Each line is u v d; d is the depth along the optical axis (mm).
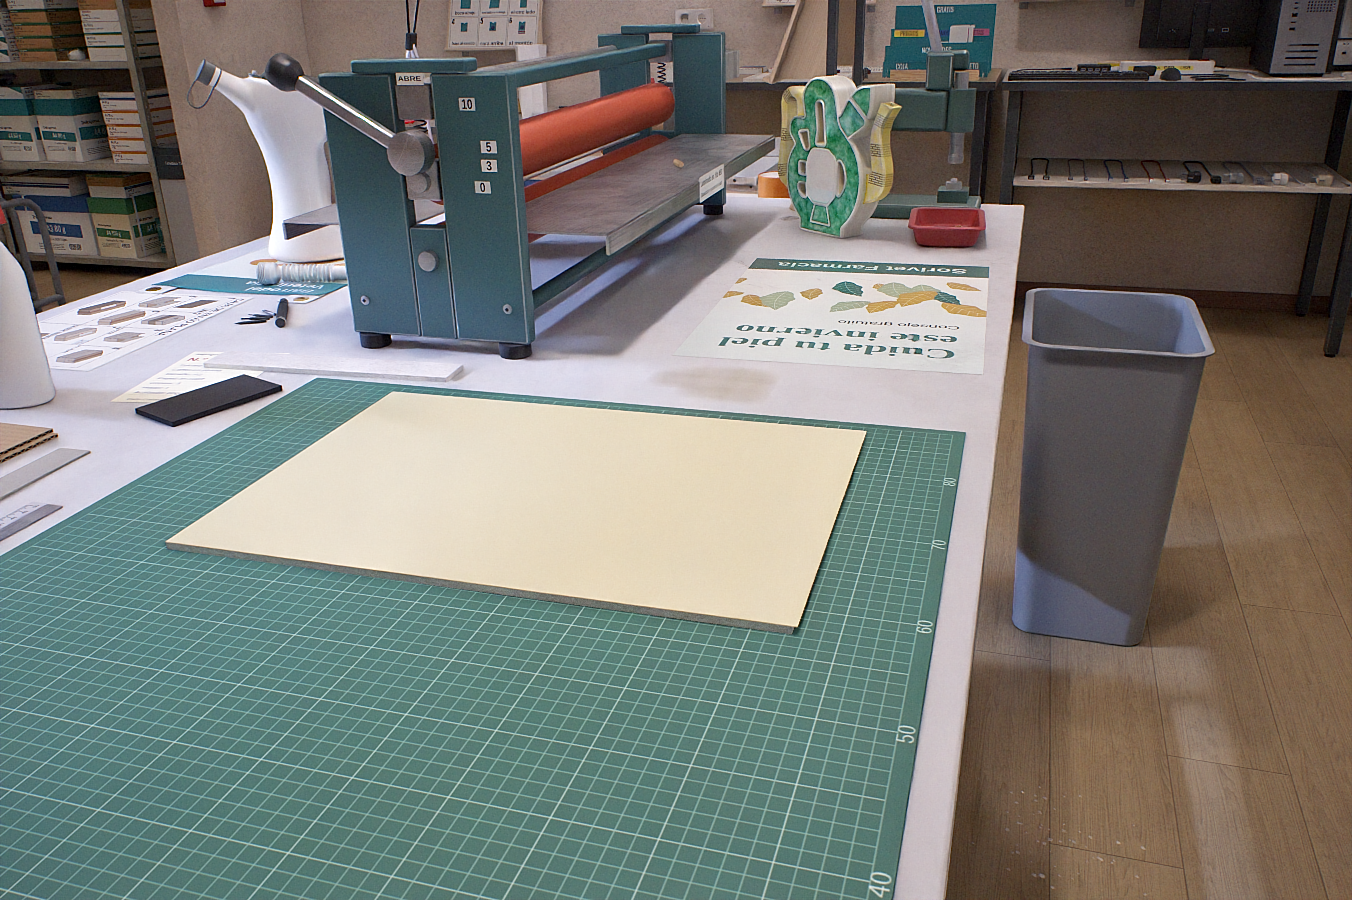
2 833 486
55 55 5027
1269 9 3680
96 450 904
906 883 449
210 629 638
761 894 442
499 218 1046
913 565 685
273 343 1167
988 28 3885
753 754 522
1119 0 4048
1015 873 1647
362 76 1034
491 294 1080
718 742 531
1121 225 4336
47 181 5325
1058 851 1686
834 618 631
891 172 1482
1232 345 3908
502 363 1084
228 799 503
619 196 1219
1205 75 3734
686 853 464
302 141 1456
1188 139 4151
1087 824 1738
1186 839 1702
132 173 5230
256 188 4874
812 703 557
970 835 1723
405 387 1017
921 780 506
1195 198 4219
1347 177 4039
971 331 1138
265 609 657
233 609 658
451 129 1027
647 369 1055
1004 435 3206
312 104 1442
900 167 4509
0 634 639
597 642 614
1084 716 1989
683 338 1144
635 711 555
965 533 728
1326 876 1625
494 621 638
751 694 566
